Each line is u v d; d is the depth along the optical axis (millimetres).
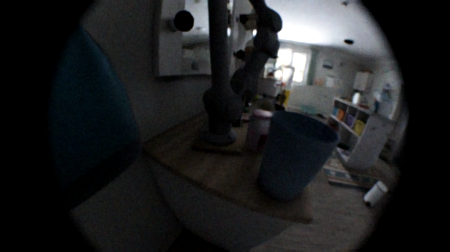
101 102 112
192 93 463
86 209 119
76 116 78
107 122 125
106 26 111
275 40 273
